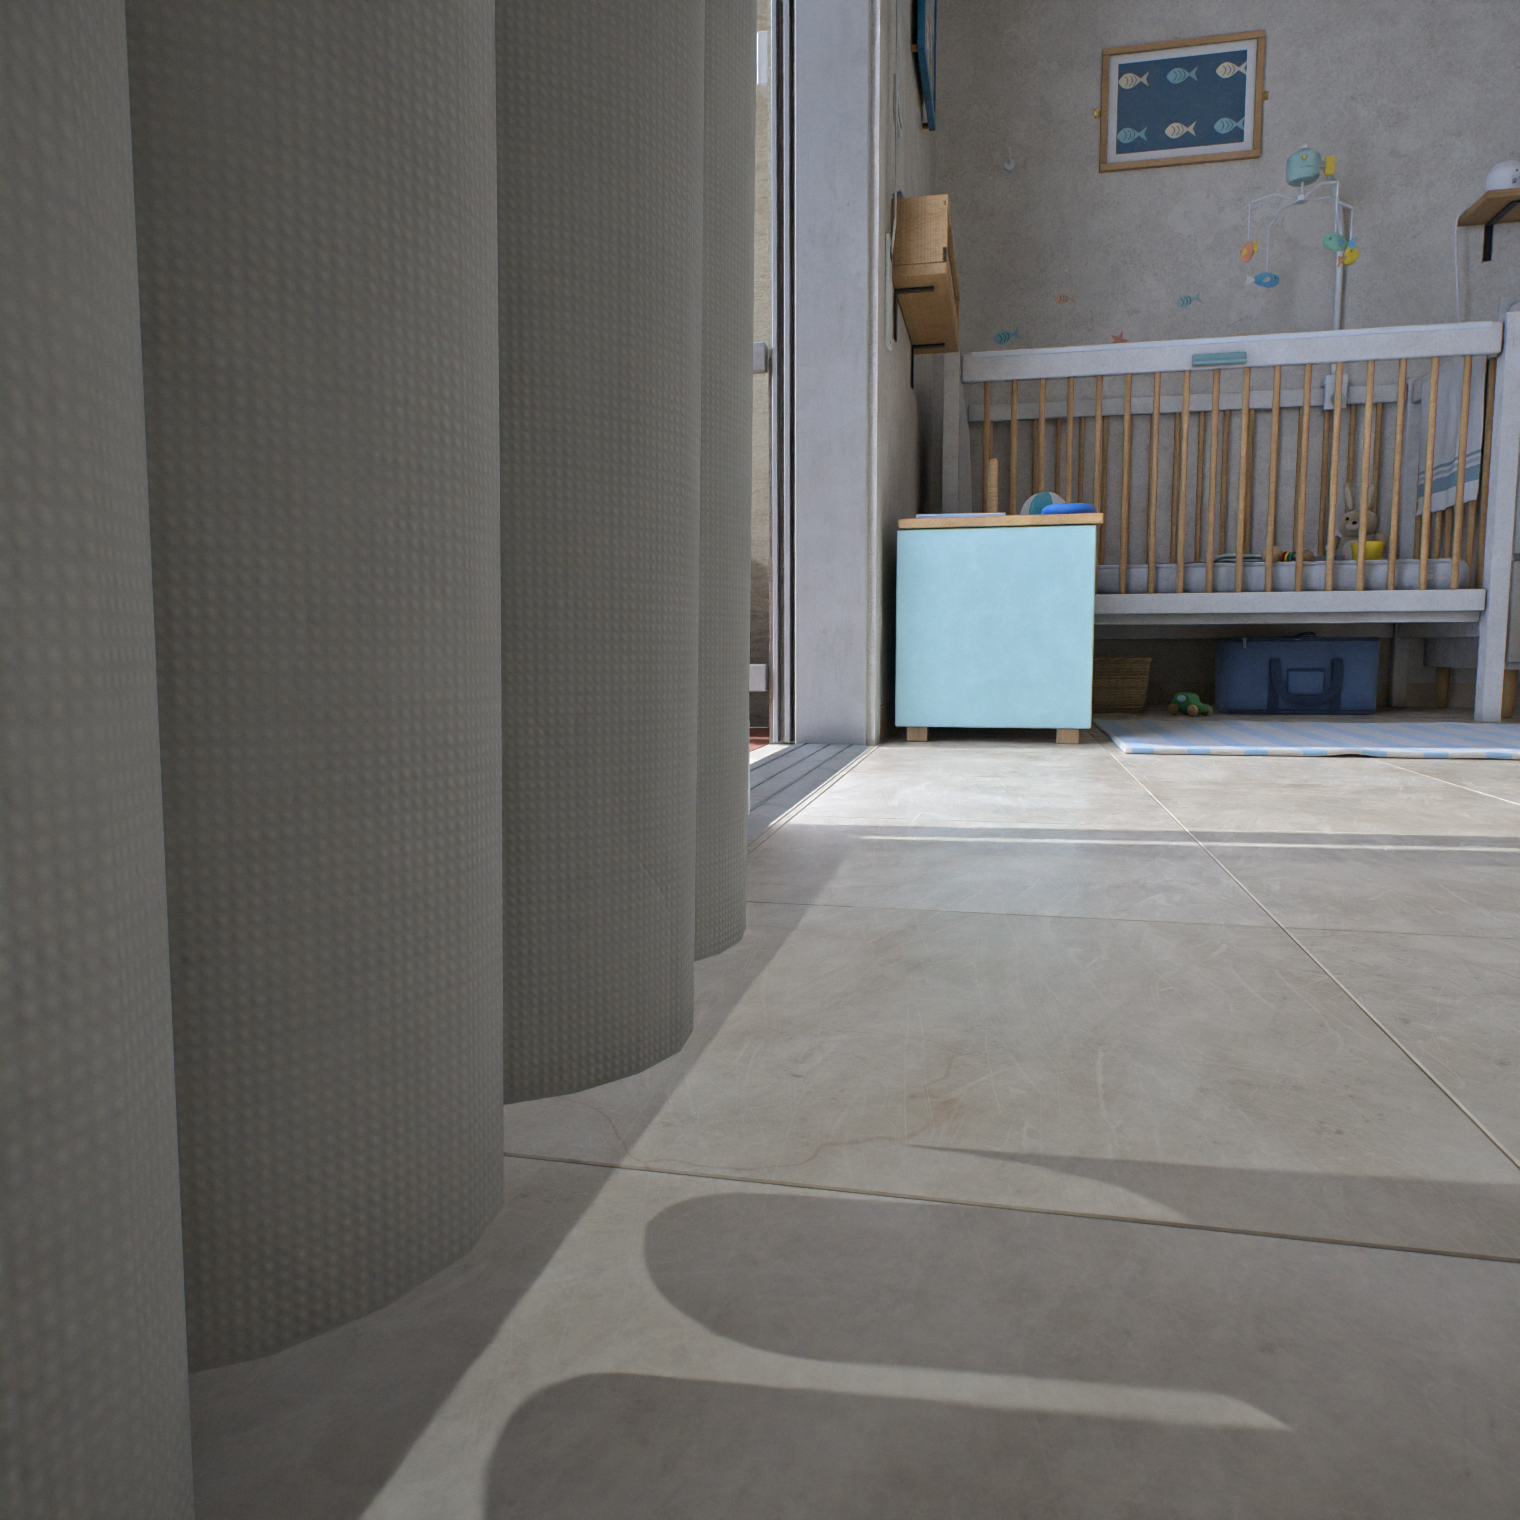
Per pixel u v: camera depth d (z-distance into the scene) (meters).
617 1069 0.227
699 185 0.232
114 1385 0.091
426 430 0.145
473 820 0.159
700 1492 0.236
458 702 0.154
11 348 0.078
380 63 0.135
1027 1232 0.341
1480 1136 0.406
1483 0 2.949
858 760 1.747
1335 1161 0.387
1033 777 1.514
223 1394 0.268
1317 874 0.868
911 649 2.045
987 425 2.729
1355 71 3.031
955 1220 0.348
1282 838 1.030
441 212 0.145
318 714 0.136
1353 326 3.096
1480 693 2.552
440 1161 0.157
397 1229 0.151
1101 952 0.651
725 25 0.292
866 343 1.909
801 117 1.894
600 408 0.210
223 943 0.132
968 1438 0.252
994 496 2.425
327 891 0.139
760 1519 0.229
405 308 0.141
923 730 2.076
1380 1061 0.479
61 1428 0.086
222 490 0.127
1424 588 2.554
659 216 0.217
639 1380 0.273
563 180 0.201
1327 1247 0.331
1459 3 2.962
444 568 0.150
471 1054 0.162
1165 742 1.980
